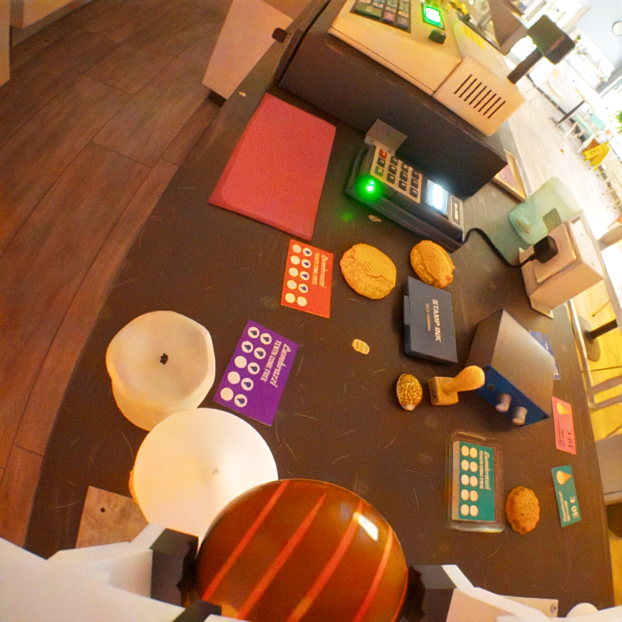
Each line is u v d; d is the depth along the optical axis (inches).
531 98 258.27
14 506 23.92
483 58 22.91
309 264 16.58
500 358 17.94
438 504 14.29
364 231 19.81
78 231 41.68
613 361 117.46
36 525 6.44
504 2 264.15
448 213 22.01
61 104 46.66
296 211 17.50
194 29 75.78
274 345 13.73
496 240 27.92
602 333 107.06
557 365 24.69
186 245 13.45
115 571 2.36
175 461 5.71
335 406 14.01
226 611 2.62
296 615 2.60
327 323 15.68
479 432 17.58
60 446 7.90
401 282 19.55
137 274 11.75
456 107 24.31
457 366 18.94
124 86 56.33
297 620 2.58
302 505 3.45
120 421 9.34
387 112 23.19
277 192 17.41
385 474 13.71
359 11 20.61
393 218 21.27
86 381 9.21
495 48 28.51
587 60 287.78
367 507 3.89
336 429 13.55
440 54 21.37
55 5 46.12
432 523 13.68
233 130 17.76
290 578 2.78
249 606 2.60
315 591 2.75
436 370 17.97
